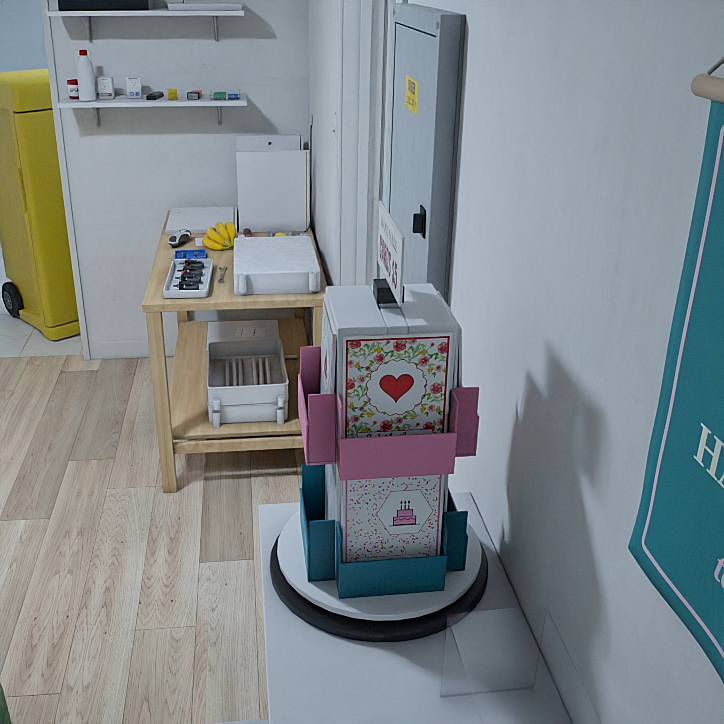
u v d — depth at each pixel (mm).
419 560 928
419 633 922
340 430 847
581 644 796
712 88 488
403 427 881
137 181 3840
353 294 916
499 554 1061
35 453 3368
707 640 532
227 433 3118
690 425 540
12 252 4462
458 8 1146
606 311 713
